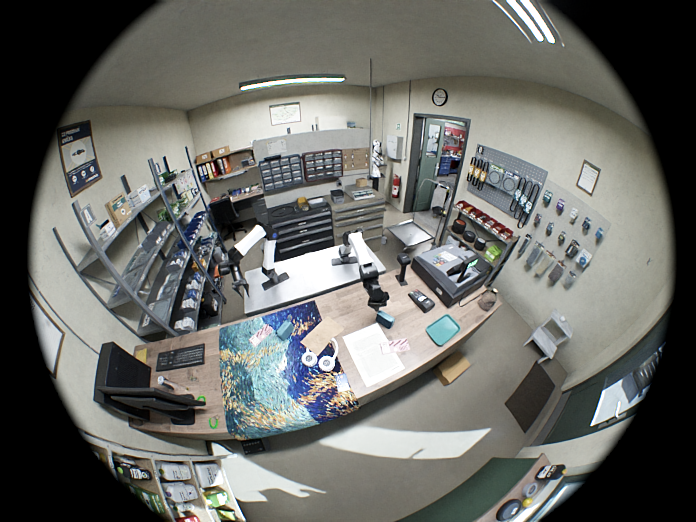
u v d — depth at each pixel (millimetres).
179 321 1180
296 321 997
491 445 799
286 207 2139
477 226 2283
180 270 1279
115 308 590
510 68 719
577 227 943
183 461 344
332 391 710
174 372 645
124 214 603
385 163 3901
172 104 1223
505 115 1263
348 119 3388
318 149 1965
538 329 1396
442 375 1366
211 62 743
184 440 609
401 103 2676
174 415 407
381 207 2407
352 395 694
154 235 1001
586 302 903
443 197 4719
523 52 379
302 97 2738
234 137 2697
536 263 1531
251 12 311
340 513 497
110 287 582
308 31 713
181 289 1549
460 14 310
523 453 552
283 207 2134
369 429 1137
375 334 937
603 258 688
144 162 1041
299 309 1061
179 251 1403
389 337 921
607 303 629
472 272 1015
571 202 947
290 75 1682
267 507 450
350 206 2203
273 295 1113
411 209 3918
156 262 1261
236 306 2099
